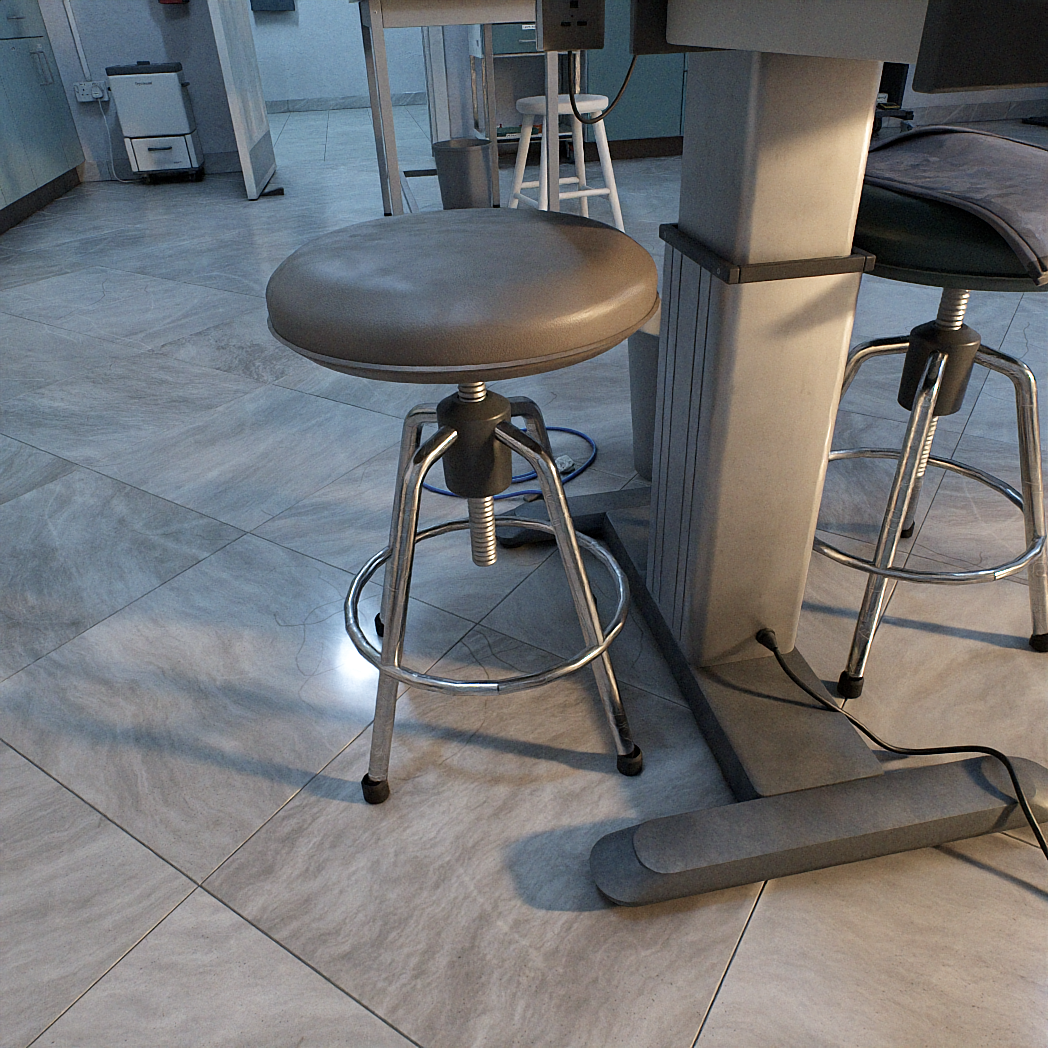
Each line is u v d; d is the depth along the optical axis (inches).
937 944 27.74
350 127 236.71
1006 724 35.94
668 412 35.05
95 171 169.72
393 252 25.96
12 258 115.84
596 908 29.29
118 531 52.31
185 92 160.09
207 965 28.04
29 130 141.13
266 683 39.83
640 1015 26.14
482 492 31.35
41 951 28.68
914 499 46.16
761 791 30.87
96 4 155.91
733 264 27.84
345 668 40.55
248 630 43.34
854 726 36.16
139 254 115.16
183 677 40.41
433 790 33.99
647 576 41.52
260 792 34.23
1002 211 27.00
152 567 48.71
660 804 32.99
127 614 44.90
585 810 32.88
